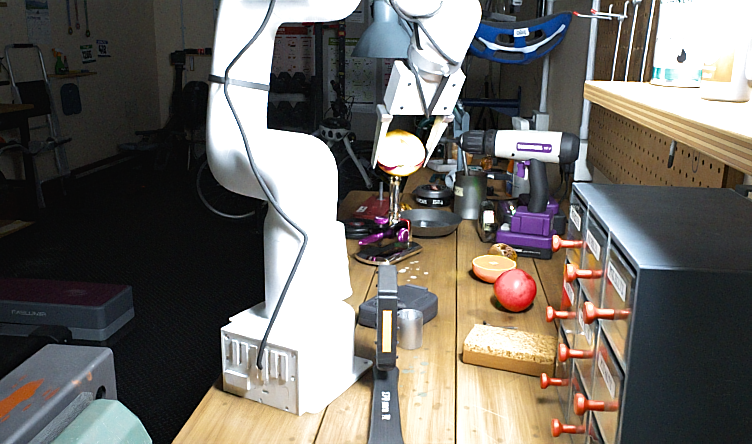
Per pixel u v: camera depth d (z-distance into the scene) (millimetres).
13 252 4123
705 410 478
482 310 1003
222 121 773
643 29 1084
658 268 457
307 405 726
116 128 6401
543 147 1199
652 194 676
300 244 725
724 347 465
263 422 703
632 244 508
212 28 7051
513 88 3792
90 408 491
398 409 708
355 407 735
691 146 383
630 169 1126
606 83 673
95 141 6035
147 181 6176
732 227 560
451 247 1304
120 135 6484
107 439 470
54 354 549
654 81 645
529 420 715
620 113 550
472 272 1165
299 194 708
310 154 708
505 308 1011
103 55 6085
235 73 774
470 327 943
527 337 845
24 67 4995
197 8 7017
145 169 6142
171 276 3752
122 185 5998
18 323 3035
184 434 680
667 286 459
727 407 475
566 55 2001
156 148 6210
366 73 6954
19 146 3938
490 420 713
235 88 776
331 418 713
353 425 701
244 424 699
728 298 456
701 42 609
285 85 6705
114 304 2899
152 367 2722
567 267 604
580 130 1592
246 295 3494
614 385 503
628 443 490
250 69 784
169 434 2268
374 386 755
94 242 4344
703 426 481
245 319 770
